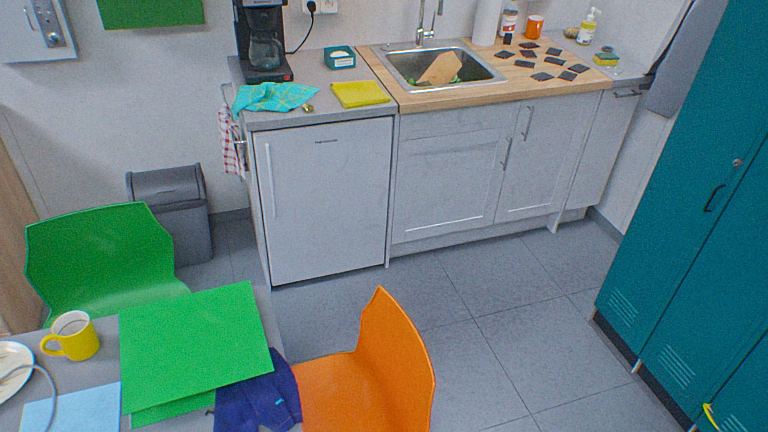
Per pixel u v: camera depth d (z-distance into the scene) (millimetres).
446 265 2635
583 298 2502
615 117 2476
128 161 2430
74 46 1997
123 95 2240
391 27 2448
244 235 2738
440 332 2302
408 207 2405
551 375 2155
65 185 2401
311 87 2067
